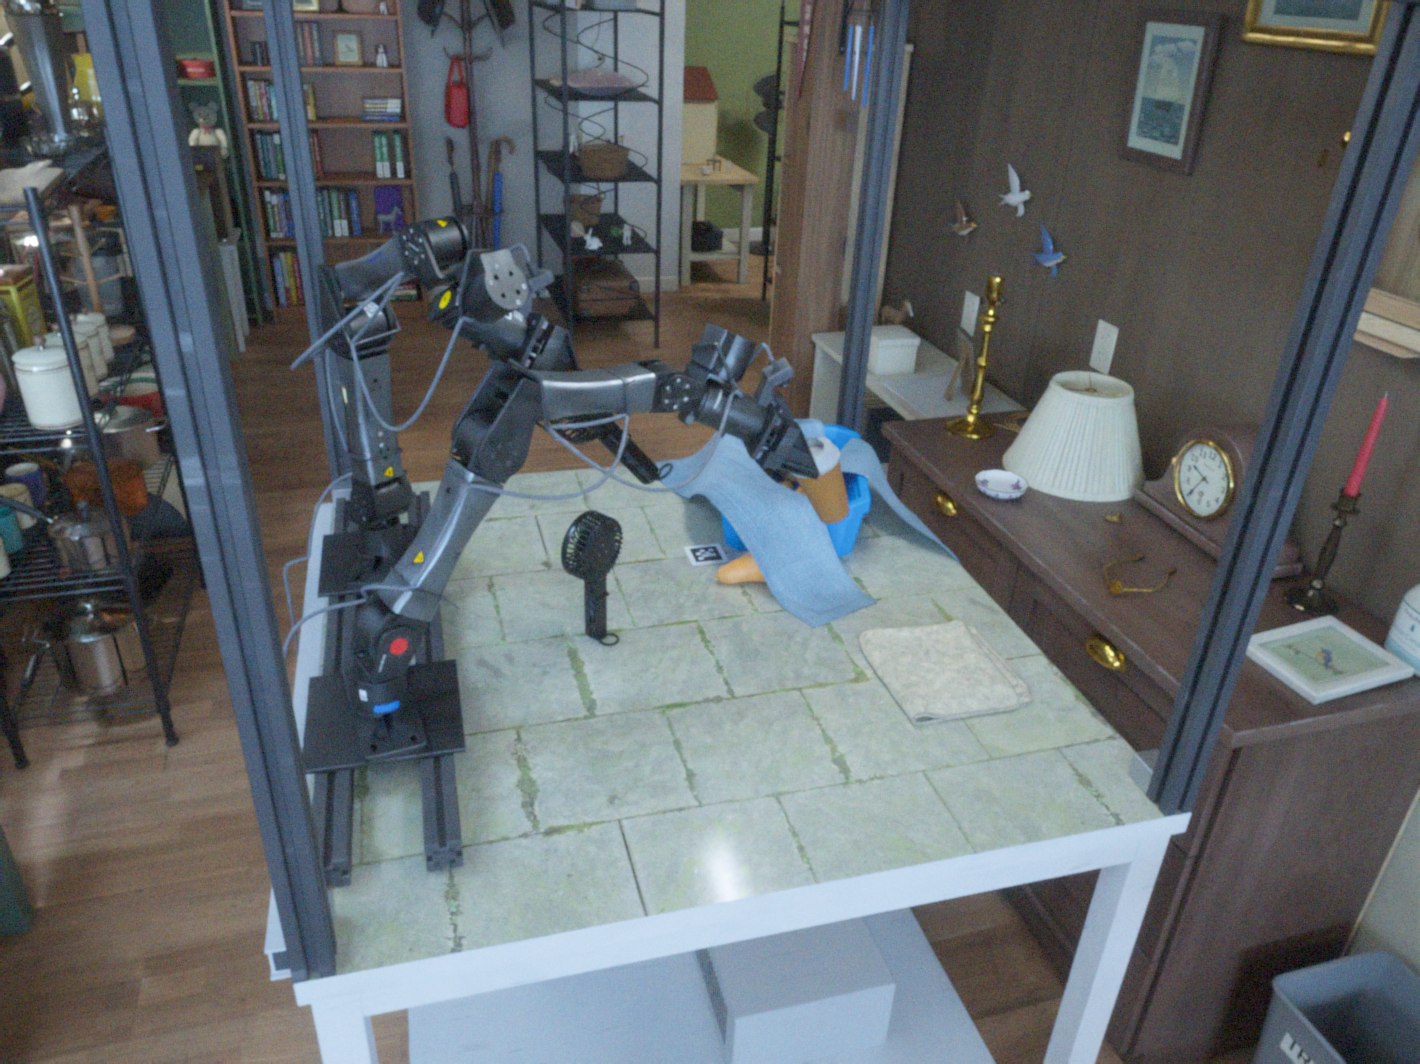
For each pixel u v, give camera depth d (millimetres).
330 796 1209
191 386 748
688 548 1820
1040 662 1560
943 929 2255
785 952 1725
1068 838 1249
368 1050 1113
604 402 1304
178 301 720
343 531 1746
